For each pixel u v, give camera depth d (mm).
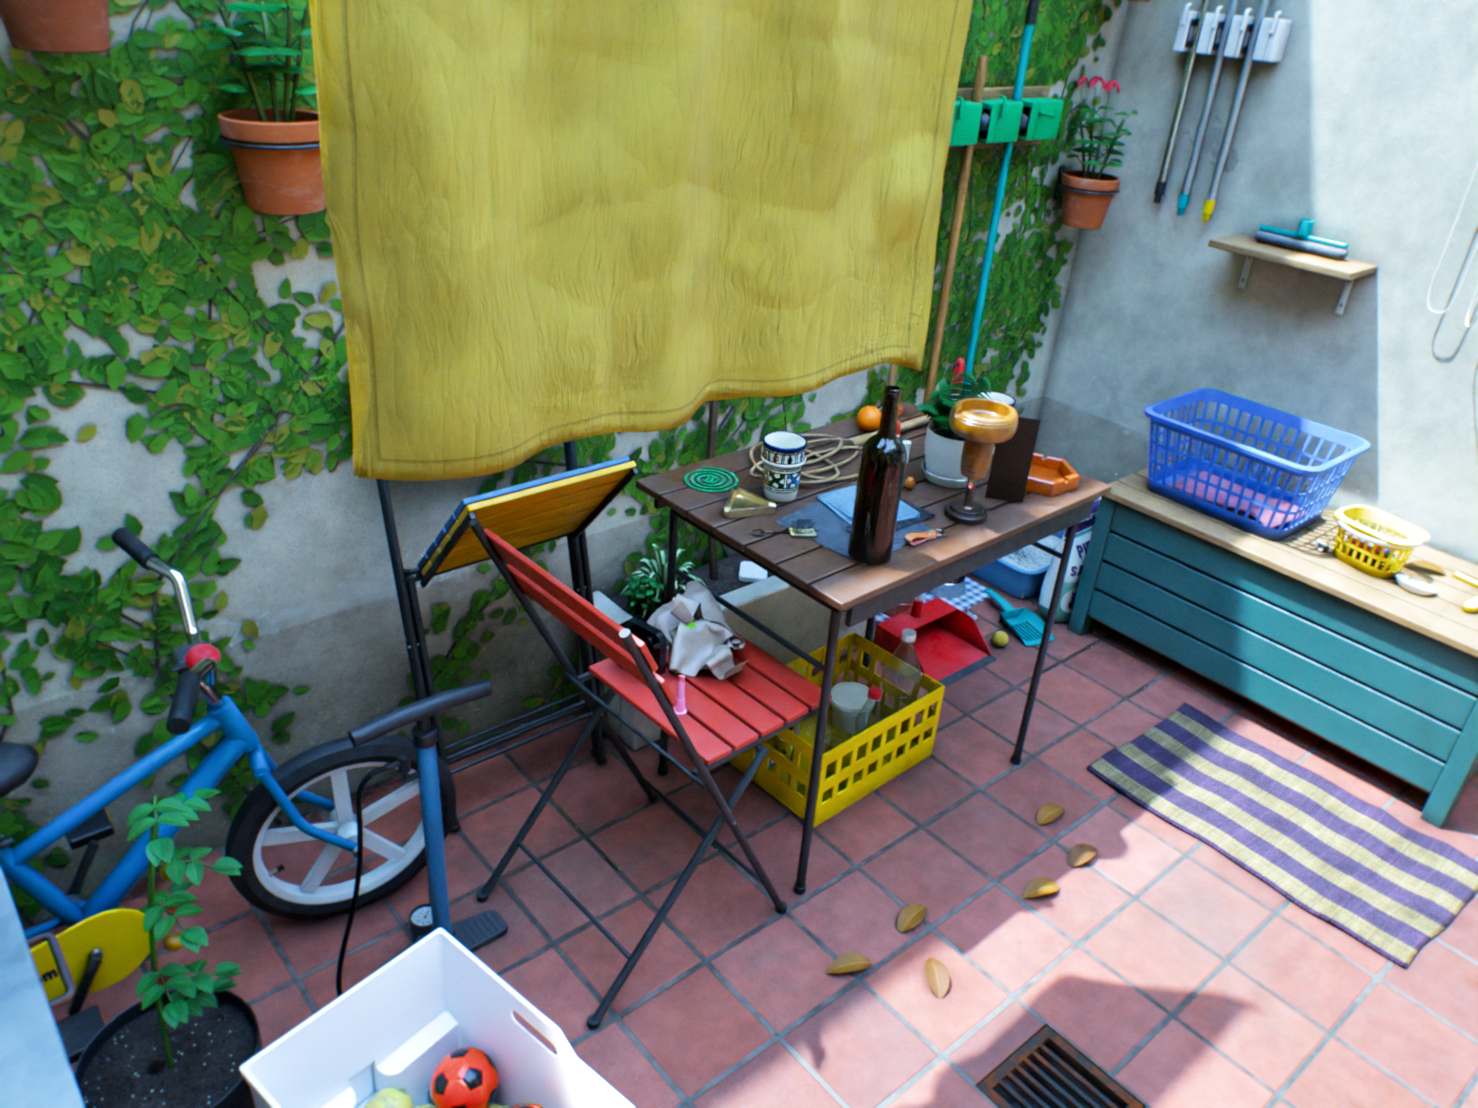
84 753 1915
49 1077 858
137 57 1539
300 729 2185
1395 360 2674
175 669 1587
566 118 1074
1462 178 2468
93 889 2035
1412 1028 1981
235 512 1912
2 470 1645
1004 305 3134
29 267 1559
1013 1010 1959
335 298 1870
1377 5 2503
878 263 1451
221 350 1778
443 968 1688
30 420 1643
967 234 2891
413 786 1994
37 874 1620
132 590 1846
